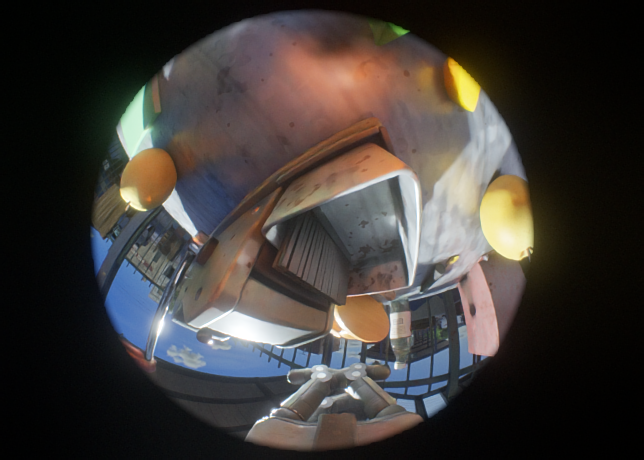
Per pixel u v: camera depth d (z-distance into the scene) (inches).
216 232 5.92
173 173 3.63
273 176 3.18
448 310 12.81
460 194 2.63
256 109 2.35
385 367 2.18
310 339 3.03
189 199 5.48
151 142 2.40
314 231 2.80
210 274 2.03
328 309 3.48
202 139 2.94
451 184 2.58
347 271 3.76
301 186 2.17
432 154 2.27
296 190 2.17
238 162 3.67
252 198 3.80
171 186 3.76
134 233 22.23
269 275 2.23
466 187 2.34
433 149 2.15
